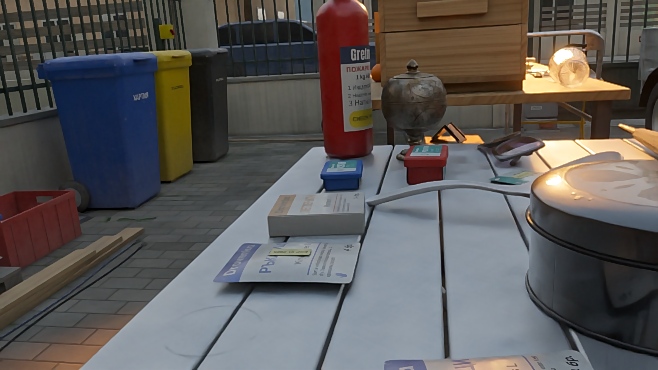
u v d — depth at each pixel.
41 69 2.997
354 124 0.849
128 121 3.029
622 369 0.295
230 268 0.440
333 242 0.510
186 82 3.870
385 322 0.361
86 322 1.860
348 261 0.439
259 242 0.523
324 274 0.415
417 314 0.368
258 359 0.327
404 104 0.777
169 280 2.161
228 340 0.351
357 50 0.823
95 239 2.703
